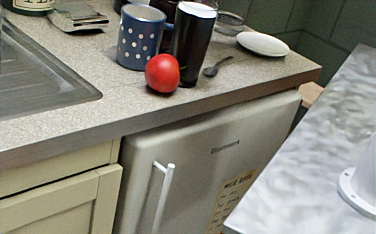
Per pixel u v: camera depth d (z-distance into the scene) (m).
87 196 0.853
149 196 0.952
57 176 0.803
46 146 0.705
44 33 0.964
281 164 0.764
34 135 0.697
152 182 0.931
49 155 0.719
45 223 0.833
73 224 0.886
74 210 0.865
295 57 1.135
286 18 1.930
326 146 0.837
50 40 0.945
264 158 1.192
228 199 1.188
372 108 0.996
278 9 1.860
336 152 0.828
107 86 0.850
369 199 0.705
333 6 1.932
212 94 0.907
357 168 0.726
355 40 1.912
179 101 0.860
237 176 1.149
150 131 0.882
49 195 0.788
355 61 1.189
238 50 1.098
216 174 1.079
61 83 0.829
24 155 0.687
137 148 0.853
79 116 0.759
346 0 1.890
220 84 0.946
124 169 0.896
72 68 0.875
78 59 0.907
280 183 0.723
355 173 0.728
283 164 0.765
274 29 1.919
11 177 0.739
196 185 1.048
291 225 0.653
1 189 0.740
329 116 0.928
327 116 0.926
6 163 0.674
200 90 0.909
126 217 0.947
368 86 1.082
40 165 0.764
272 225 0.645
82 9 1.020
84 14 1.001
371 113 0.976
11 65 0.848
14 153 0.674
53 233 0.863
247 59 1.069
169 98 0.861
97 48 0.960
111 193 0.894
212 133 0.972
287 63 1.097
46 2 1.015
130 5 0.905
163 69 0.825
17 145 0.672
